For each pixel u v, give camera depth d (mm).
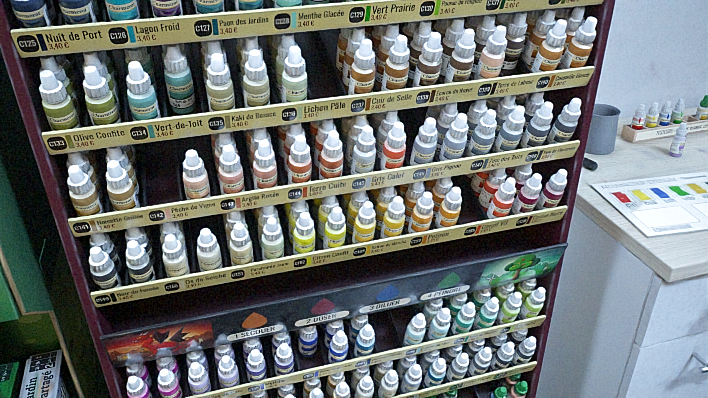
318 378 818
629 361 1105
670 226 1059
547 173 796
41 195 682
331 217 667
